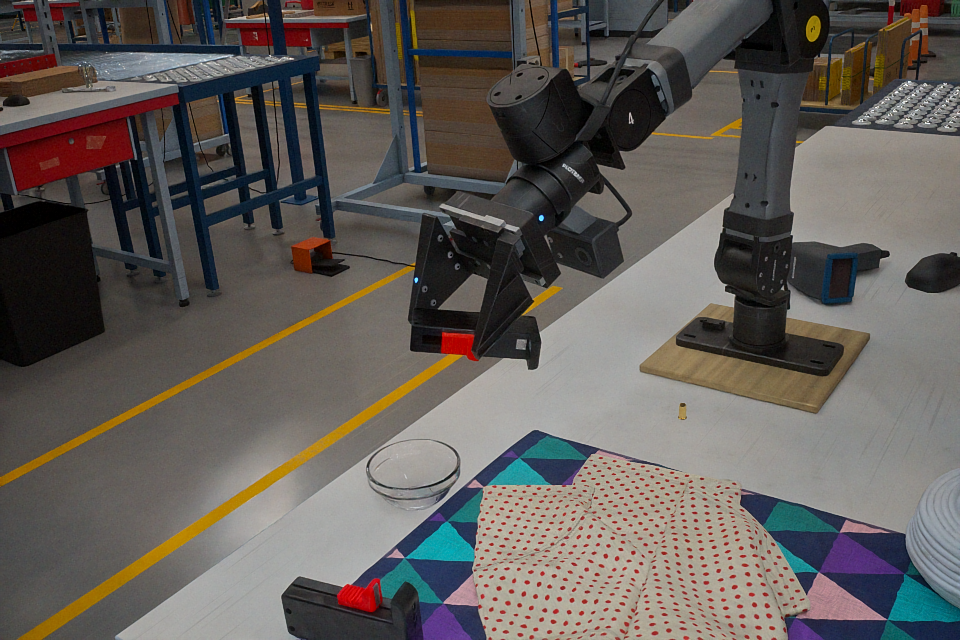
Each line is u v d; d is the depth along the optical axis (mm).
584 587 735
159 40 5782
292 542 838
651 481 884
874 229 1512
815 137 2113
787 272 1059
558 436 979
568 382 1089
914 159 1893
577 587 734
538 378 1103
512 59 4374
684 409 989
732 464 908
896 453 905
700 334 1139
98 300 3587
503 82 798
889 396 1009
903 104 2423
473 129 4833
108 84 3684
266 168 4538
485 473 921
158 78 3817
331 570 798
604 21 10844
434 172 5083
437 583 772
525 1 4470
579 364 1130
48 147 3180
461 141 4903
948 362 1071
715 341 1118
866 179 1779
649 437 965
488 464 938
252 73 3827
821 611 710
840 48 8939
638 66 850
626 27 10847
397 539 833
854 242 1461
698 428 975
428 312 815
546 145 784
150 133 3555
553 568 756
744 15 891
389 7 4692
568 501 850
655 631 654
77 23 16297
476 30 4606
